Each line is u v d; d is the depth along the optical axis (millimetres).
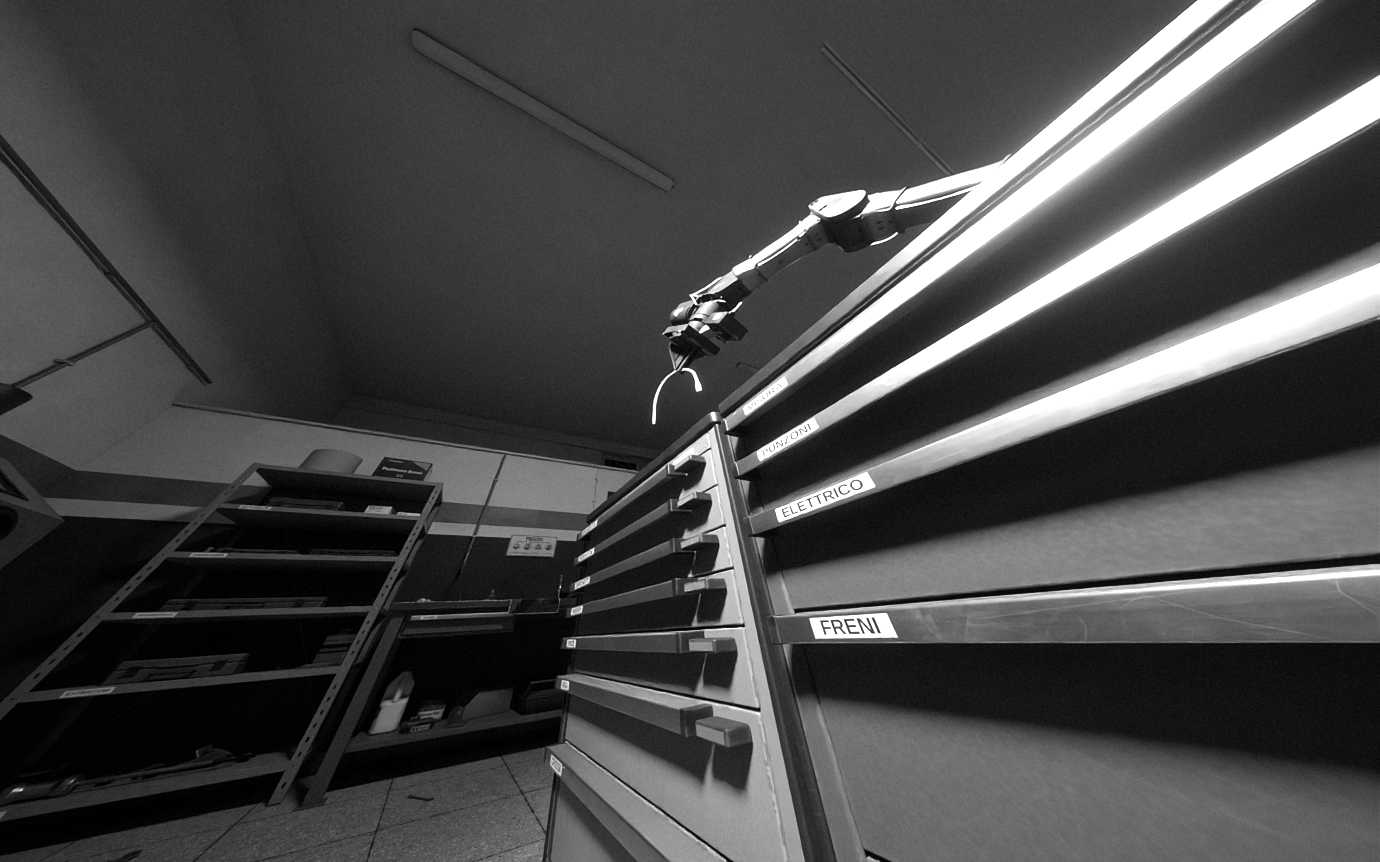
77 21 1295
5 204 1288
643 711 405
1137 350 182
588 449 5587
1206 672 138
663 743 406
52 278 1473
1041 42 1996
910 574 240
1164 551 155
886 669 234
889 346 315
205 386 2344
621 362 4160
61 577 1565
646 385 4582
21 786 1074
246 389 2691
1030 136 2396
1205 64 171
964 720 193
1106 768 150
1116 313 194
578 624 797
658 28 1861
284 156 2242
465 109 2097
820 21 1874
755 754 298
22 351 1466
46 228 1406
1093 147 201
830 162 2460
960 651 204
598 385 4520
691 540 442
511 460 3015
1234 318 159
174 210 1807
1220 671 136
